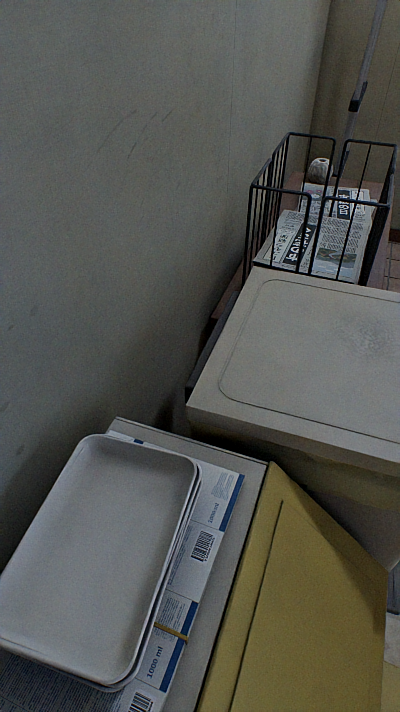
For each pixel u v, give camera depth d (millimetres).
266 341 630
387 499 549
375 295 714
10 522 459
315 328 652
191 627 394
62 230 424
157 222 627
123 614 370
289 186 1462
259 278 747
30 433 454
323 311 682
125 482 460
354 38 1634
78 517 432
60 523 426
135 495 450
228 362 598
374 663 502
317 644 453
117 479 463
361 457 499
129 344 636
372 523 600
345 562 531
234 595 413
